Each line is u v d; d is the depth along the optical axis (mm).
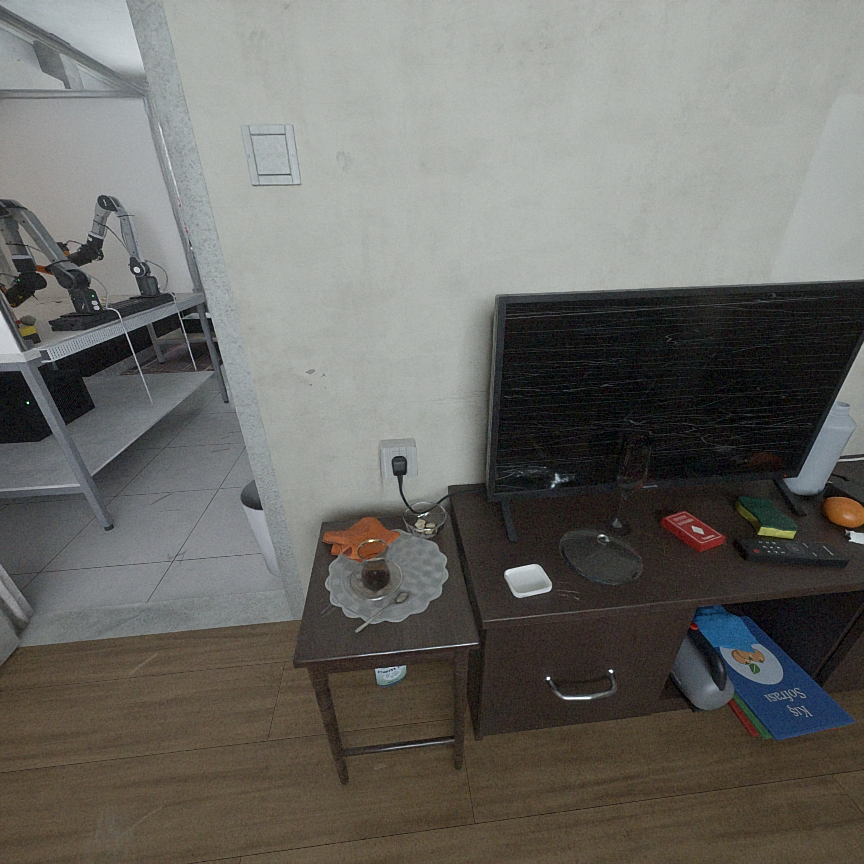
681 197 764
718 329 735
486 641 708
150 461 2059
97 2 2976
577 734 908
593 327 710
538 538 836
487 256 780
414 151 691
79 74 3677
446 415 930
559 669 768
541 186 733
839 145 749
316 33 610
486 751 883
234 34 602
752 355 766
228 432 2337
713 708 851
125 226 1860
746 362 772
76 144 2070
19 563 1433
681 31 651
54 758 892
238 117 647
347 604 710
